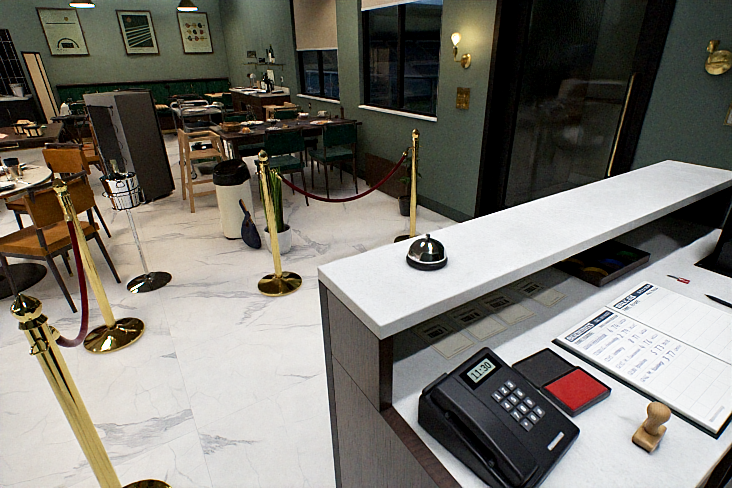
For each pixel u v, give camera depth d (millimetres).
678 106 2106
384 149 4555
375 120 4565
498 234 932
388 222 3830
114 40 7843
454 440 624
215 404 1868
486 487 592
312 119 4956
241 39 7875
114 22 7745
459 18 3189
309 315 2491
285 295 2702
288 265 3086
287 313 2514
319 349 2202
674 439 659
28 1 7017
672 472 608
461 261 816
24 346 2271
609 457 632
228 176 3310
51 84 7575
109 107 3964
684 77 2054
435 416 645
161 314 2529
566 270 1151
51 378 1057
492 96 3093
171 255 3278
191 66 8707
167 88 7820
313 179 4747
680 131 2126
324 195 4595
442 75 3500
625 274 1141
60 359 1063
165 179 4614
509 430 597
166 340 2296
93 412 1839
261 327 2390
